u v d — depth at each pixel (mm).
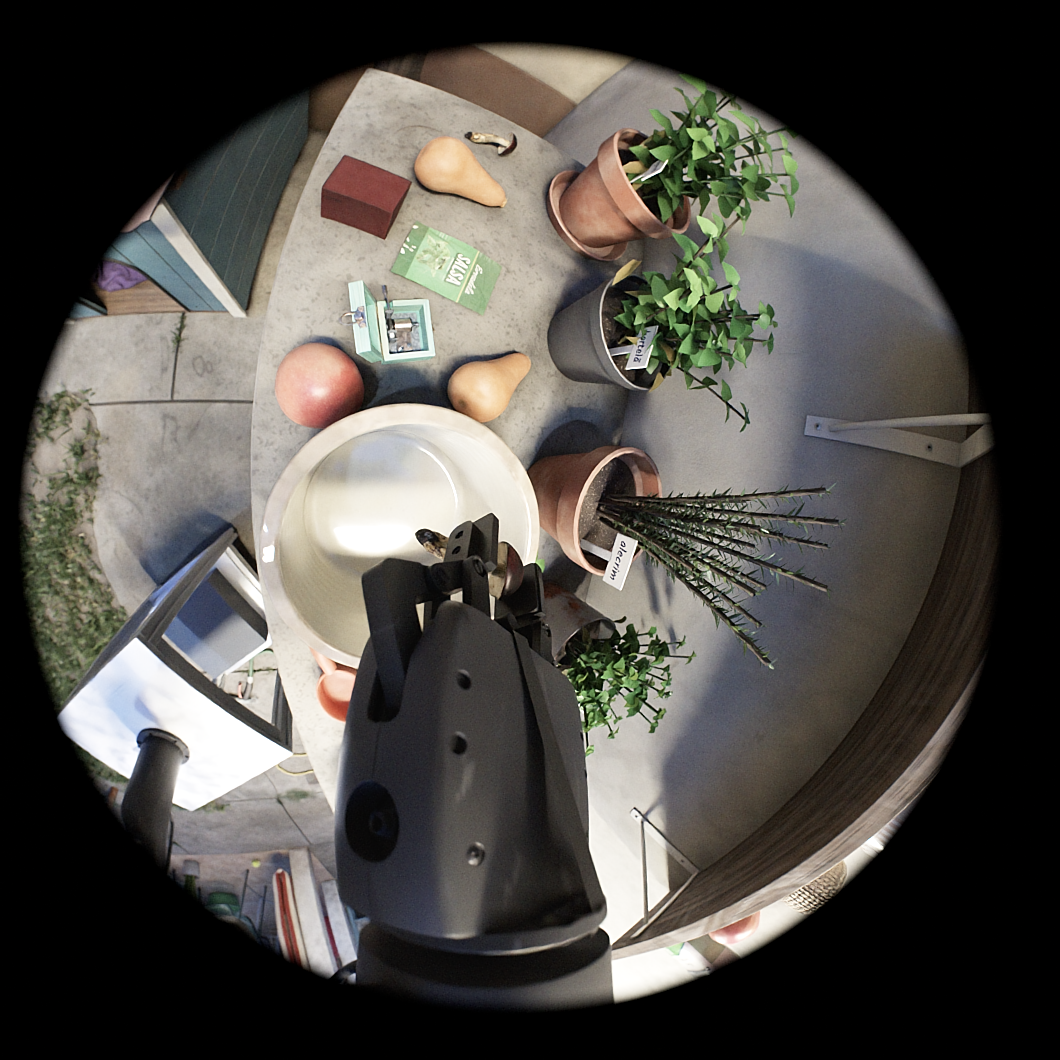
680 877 309
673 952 170
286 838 1271
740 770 289
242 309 602
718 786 310
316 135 481
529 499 250
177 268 320
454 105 181
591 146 444
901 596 166
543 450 419
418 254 252
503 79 359
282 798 1199
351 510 306
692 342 227
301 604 193
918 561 153
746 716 301
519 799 66
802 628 259
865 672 188
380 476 312
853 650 204
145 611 593
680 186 200
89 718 222
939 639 94
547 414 405
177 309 502
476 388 284
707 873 248
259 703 1041
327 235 205
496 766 68
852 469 213
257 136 238
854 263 155
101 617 570
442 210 247
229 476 810
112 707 258
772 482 296
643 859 328
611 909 409
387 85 134
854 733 168
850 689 198
